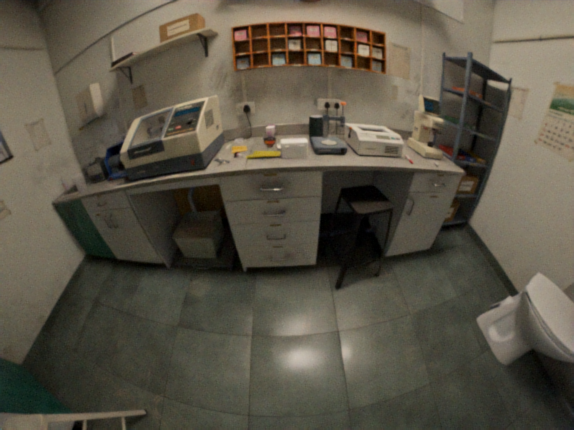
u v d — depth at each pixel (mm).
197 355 943
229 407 678
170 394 676
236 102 1280
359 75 1148
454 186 1047
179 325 1108
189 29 762
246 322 1172
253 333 1106
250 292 1371
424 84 1113
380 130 1156
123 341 895
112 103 1092
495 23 501
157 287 1356
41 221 848
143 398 597
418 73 1062
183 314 1186
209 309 1241
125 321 1038
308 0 760
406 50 955
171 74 1069
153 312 1160
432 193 1086
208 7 764
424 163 1015
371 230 1618
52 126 866
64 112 966
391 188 1313
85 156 1336
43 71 551
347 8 800
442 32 764
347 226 1901
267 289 1391
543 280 436
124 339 911
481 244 1385
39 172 804
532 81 454
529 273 700
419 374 712
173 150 913
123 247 1354
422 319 1026
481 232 1402
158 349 922
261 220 1186
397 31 864
